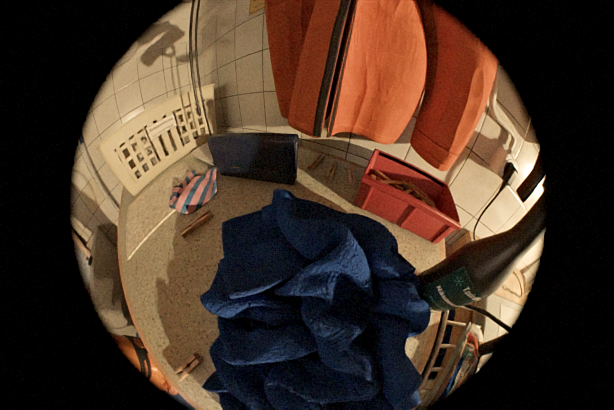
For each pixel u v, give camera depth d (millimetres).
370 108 162
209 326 101
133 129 151
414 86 111
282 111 261
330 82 117
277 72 191
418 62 81
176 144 334
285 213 158
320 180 297
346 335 74
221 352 64
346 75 131
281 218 160
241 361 54
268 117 411
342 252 107
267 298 110
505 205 120
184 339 75
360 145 329
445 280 84
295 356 68
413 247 192
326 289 102
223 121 537
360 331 82
